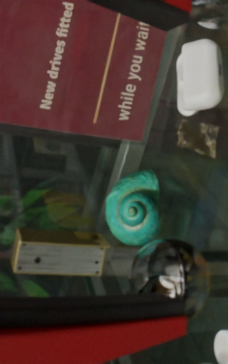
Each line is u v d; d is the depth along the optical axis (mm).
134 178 419
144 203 387
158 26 73
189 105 354
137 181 415
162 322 50
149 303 51
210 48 360
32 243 459
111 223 399
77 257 491
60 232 505
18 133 685
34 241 468
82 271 491
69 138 713
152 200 392
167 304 52
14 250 483
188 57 368
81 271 491
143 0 66
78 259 491
